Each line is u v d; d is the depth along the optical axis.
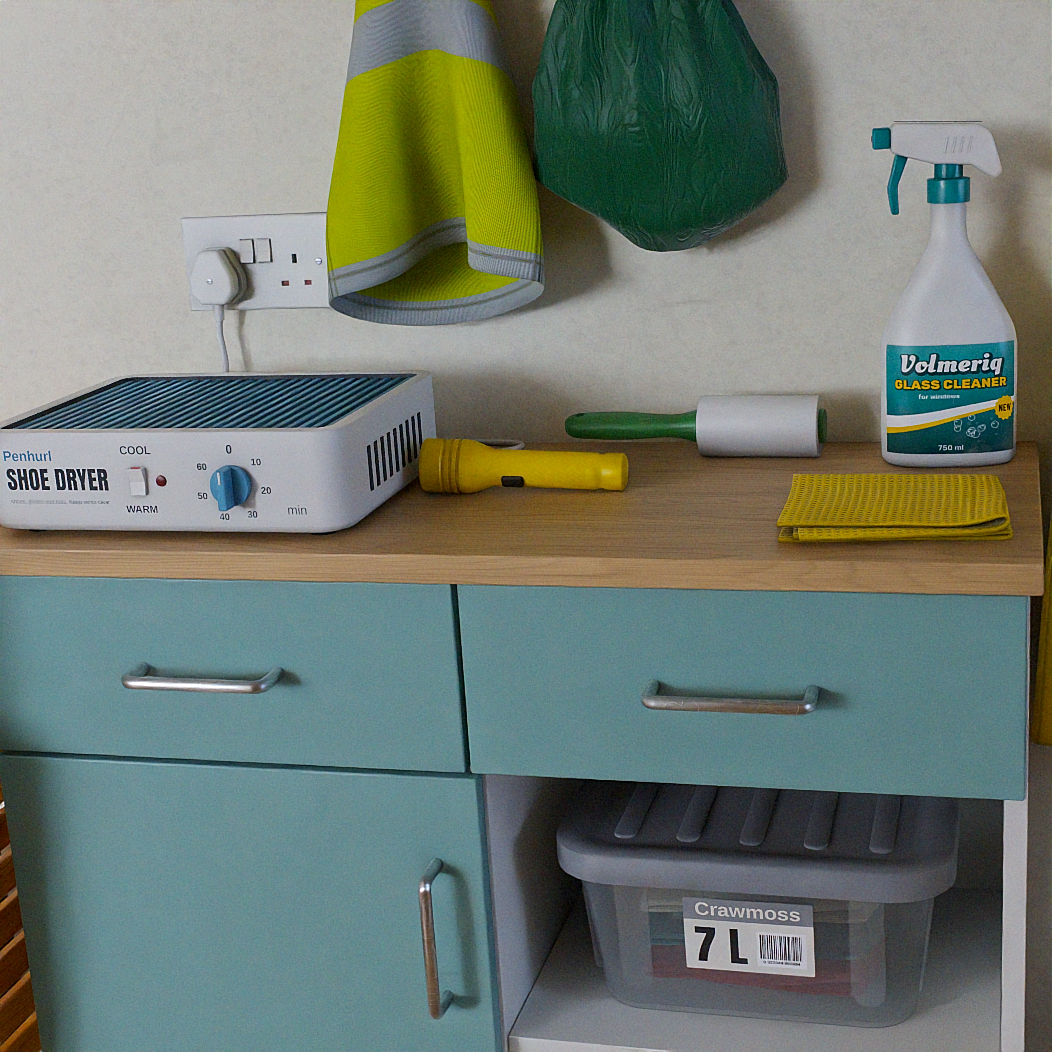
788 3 1.428
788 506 1.264
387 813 1.326
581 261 1.530
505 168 1.431
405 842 1.328
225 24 1.557
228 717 1.339
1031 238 1.428
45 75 1.615
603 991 1.433
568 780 1.563
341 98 1.547
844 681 1.203
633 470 1.454
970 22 1.396
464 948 1.340
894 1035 1.344
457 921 1.335
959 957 1.450
